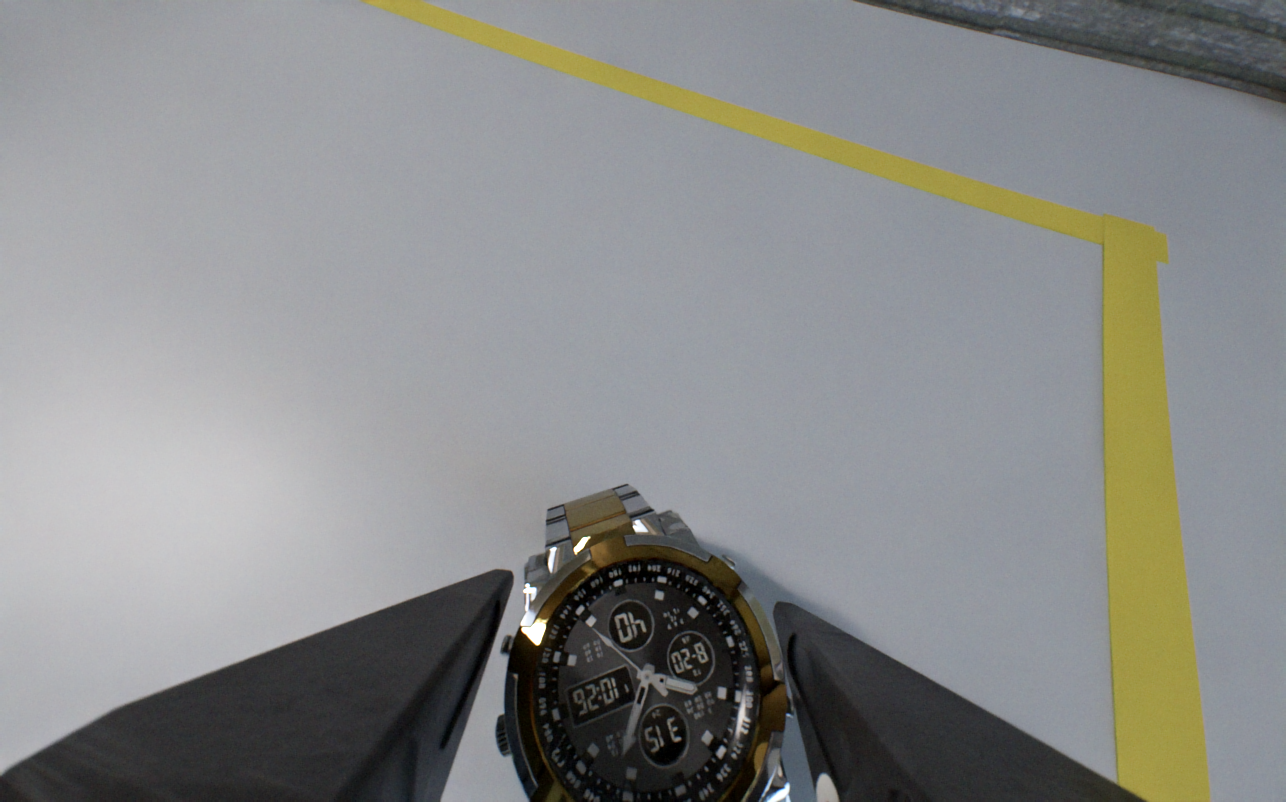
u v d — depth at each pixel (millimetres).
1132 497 159
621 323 183
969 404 173
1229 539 154
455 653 63
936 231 218
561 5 302
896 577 142
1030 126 262
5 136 213
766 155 239
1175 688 132
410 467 151
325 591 132
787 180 230
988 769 53
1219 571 149
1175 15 276
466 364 170
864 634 134
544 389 167
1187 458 167
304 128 229
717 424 164
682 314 186
